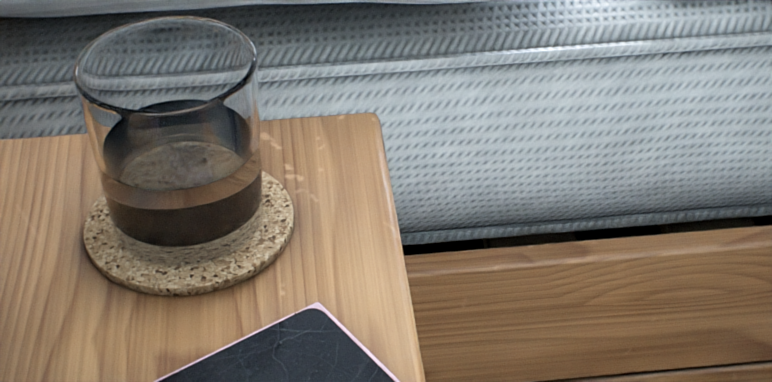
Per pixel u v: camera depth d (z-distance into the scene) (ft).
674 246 2.909
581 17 2.819
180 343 1.831
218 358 1.761
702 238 2.930
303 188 2.113
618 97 2.847
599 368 3.106
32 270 1.962
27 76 2.708
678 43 2.784
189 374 1.738
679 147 2.940
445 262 2.879
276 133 2.239
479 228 3.061
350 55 2.757
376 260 1.967
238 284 1.929
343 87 2.769
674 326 3.044
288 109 2.775
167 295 1.911
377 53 2.761
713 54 2.827
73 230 2.037
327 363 1.750
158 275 1.924
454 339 2.992
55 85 2.684
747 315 3.048
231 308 1.888
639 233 3.870
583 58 2.800
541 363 3.073
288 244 2.001
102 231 2.008
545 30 2.798
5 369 1.796
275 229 2.005
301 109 2.779
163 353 1.816
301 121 2.267
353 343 1.780
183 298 1.906
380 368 1.741
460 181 2.937
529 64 2.793
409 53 2.765
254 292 1.914
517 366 3.071
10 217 2.066
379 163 2.165
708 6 2.844
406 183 2.922
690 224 3.206
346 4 2.836
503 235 3.065
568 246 2.915
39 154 2.201
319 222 2.043
